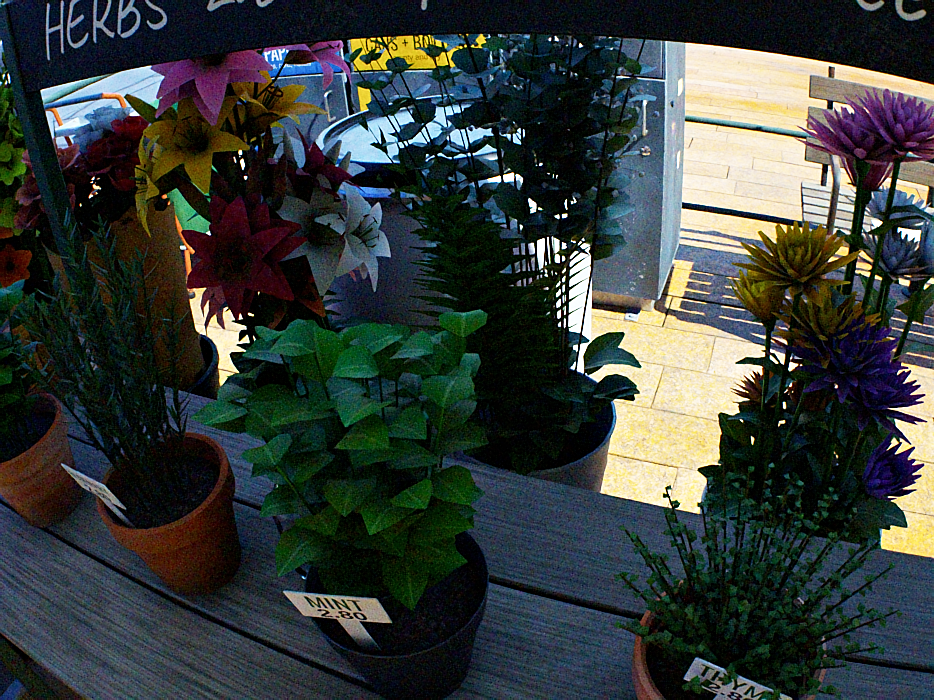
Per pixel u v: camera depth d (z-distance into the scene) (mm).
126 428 429
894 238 578
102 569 549
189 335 1066
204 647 484
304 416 293
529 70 514
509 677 454
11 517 604
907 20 292
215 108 627
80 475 419
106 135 916
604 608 496
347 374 281
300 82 2330
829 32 319
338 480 304
